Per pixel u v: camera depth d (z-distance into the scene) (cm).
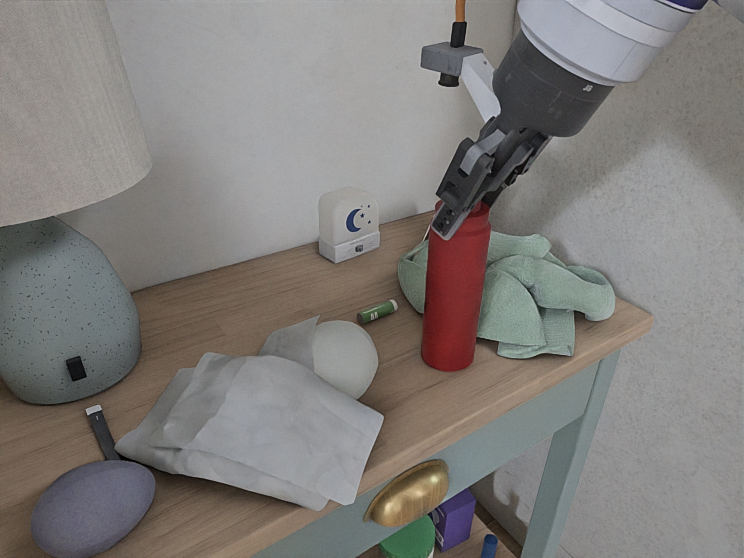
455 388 50.8
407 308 62.8
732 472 71.9
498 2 78.6
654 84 66.4
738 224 62.7
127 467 36.3
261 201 70.7
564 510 80.4
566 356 55.3
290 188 72.4
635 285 76.7
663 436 79.8
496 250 64.6
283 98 66.2
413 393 50.1
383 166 79.8
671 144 66.7
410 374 52.5
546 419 62.3
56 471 41.6
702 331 70.1
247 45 60.9
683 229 68.5
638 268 75.5
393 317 61.1
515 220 93.1
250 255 73.4
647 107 68.0
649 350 77.7
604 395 69.0
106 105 38.0
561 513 80.2
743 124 59.3
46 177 35.1
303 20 63.3
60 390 46.6
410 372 52.8
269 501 39.7
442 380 51.8
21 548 36.0
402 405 48.7
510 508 118.8
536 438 63.5
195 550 36.2
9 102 32.4
